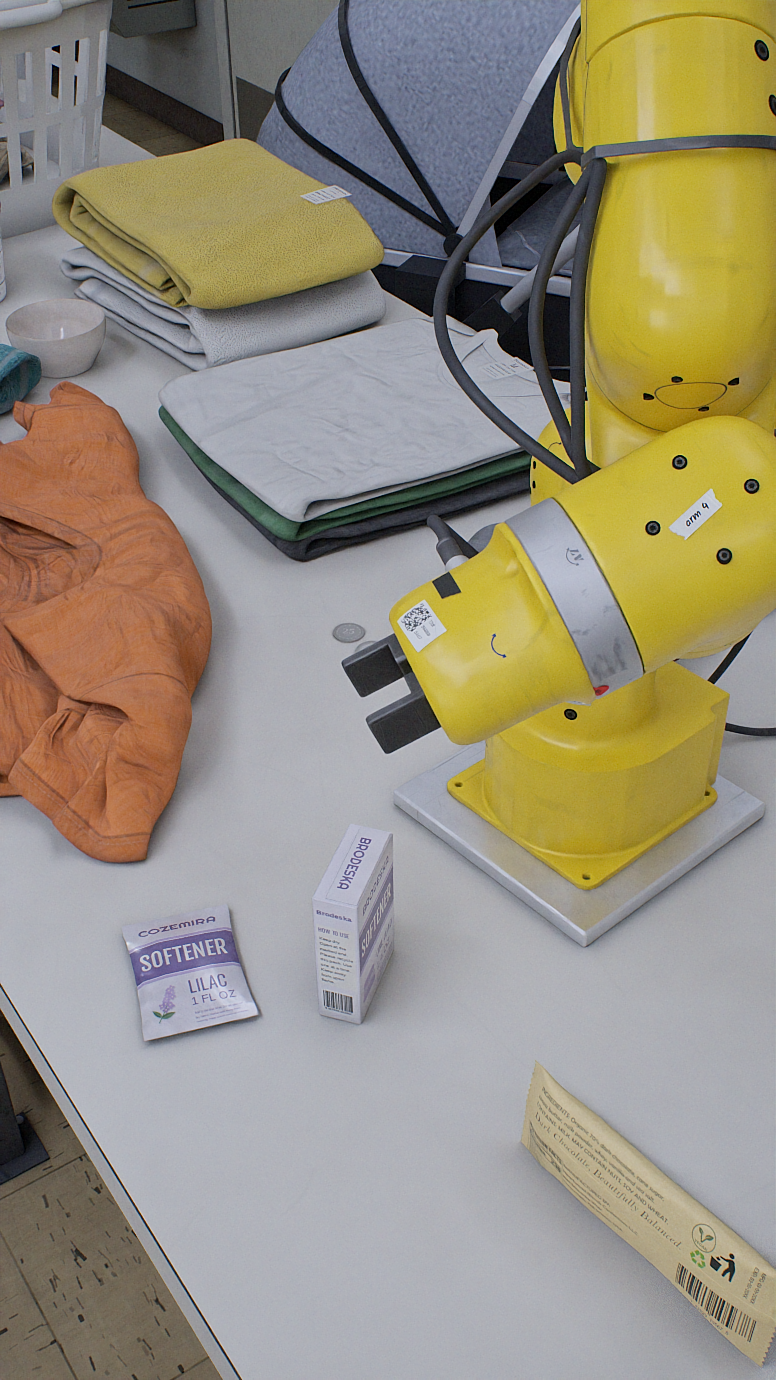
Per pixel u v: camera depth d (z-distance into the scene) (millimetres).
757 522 526
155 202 1543
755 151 555
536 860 927
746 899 915
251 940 894
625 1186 705
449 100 1970
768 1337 671
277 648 1128
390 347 1431
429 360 1413
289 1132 787
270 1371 684
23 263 1734
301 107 2089
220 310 1479
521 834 931
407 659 553
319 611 1166
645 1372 682
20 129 1717
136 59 4895
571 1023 841
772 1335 669
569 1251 730
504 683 538
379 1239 737
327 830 969
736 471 530
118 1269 1657
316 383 1372
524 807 916
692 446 537
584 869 913
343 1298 712
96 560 1148
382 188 2080
